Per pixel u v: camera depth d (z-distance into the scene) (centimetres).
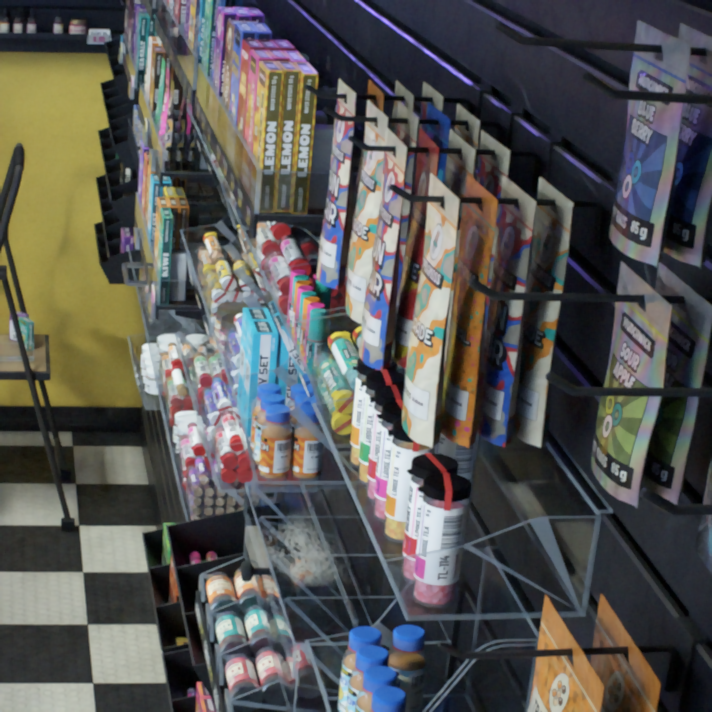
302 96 167.0
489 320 122.9
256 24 190.5
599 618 109.9
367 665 143.3
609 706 106.0
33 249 529.6
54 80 510.5
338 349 158.2
